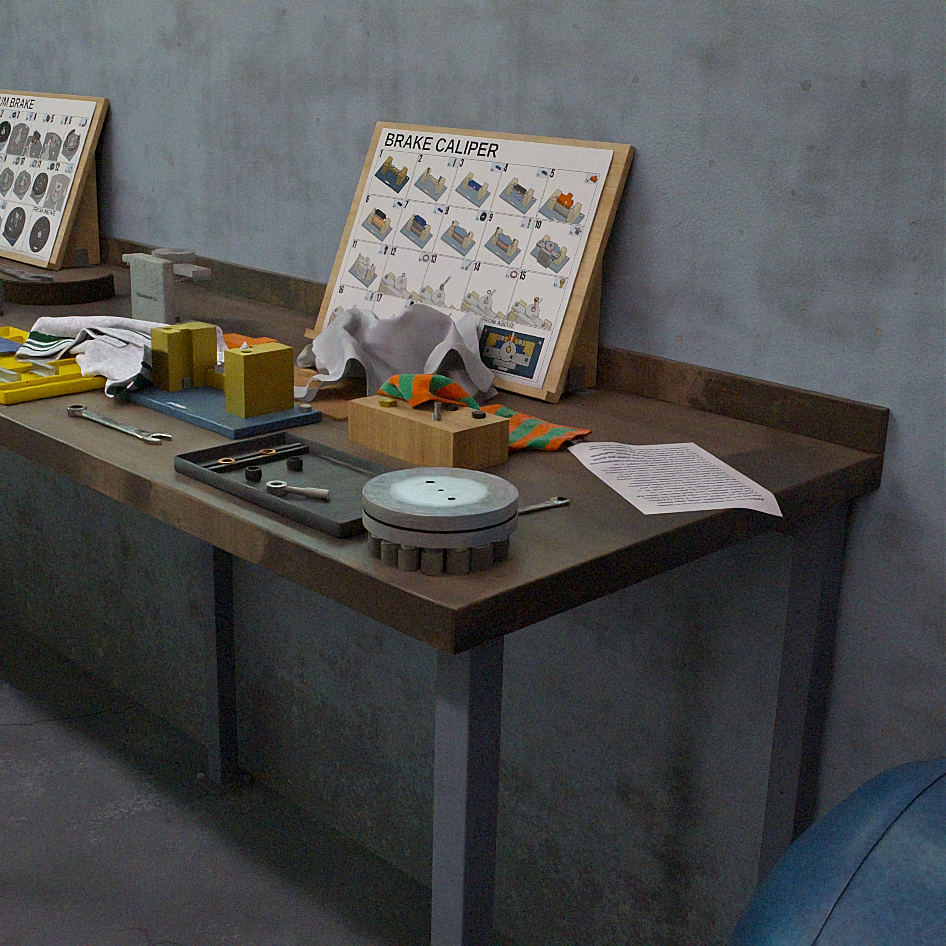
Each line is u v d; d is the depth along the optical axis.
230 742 2.493
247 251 2.243
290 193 2.134
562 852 1.983
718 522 1.283
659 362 1.666
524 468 1.396
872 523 1.516
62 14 2.510
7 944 2.052
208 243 2.317
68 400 1.601
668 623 1.756
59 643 3.022
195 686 2.635
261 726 2.494
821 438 1.525
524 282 1.707
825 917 1.028
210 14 2.191
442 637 1.063
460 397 1.448
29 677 2.908
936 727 1.508
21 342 1.876
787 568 1.609
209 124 2.250
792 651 1.541
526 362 1.682
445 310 1.788
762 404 1.572
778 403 1.556
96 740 2.659
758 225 1.546
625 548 1.188
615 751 1.868
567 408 1.628
